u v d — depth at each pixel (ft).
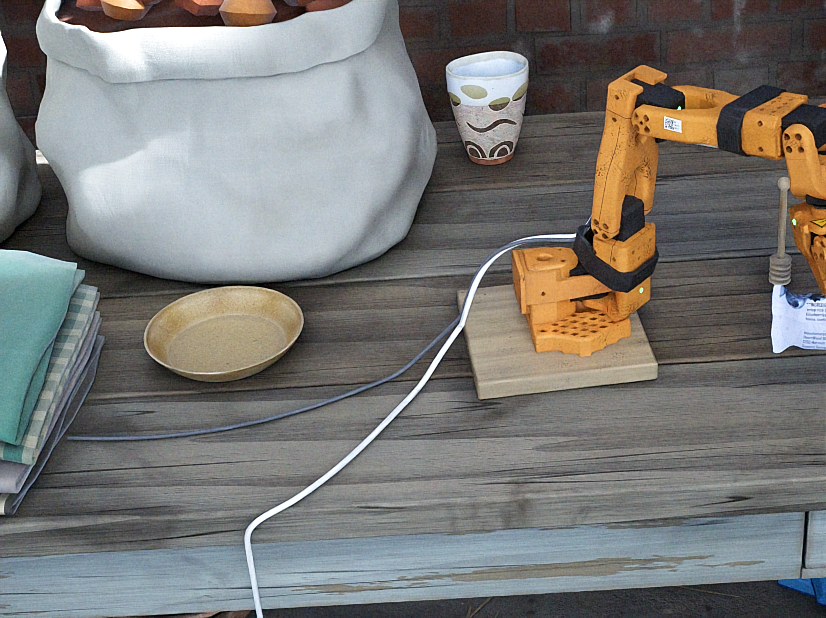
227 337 4.891
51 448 4.420
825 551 4.456
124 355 4.872
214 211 4.972
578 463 4.254
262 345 4.836
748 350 4.642
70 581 4.525
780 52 10.004
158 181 4.928
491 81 5.539
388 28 5.133
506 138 5.690
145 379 4.752
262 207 4.965
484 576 4.513
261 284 5.167
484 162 5.753
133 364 4.826
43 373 4.307
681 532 4.427
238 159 4.875
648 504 4.168
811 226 3.921
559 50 9.996
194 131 4.869
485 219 5.417
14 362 4.291
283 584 4.530
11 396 4.192
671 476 4.178
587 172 5.653
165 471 4.361
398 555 4.472
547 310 4.609
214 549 4.461
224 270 5.055
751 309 4.825
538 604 8.535
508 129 5.667
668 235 5.234
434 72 10.079
